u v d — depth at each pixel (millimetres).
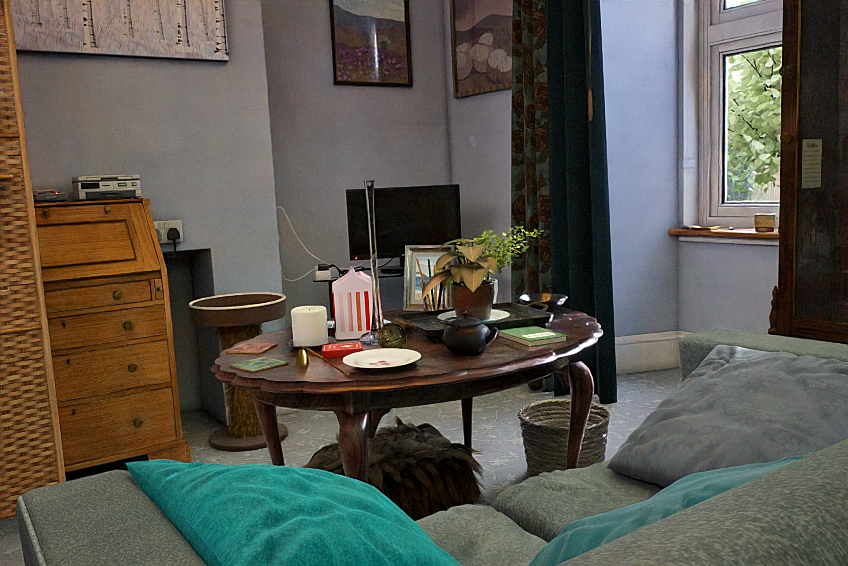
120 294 2553
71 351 2513
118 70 2912
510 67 3673
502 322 1860
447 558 874
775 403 1296
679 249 3829
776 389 1320
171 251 3086
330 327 1964
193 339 3490
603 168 3168
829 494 486
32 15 2702
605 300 3238
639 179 3732
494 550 1156
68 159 2841
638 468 1373
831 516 464
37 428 2474
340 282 1879
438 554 862
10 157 2197
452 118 4145
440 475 2031
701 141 3781
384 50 3914
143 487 945
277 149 3638
